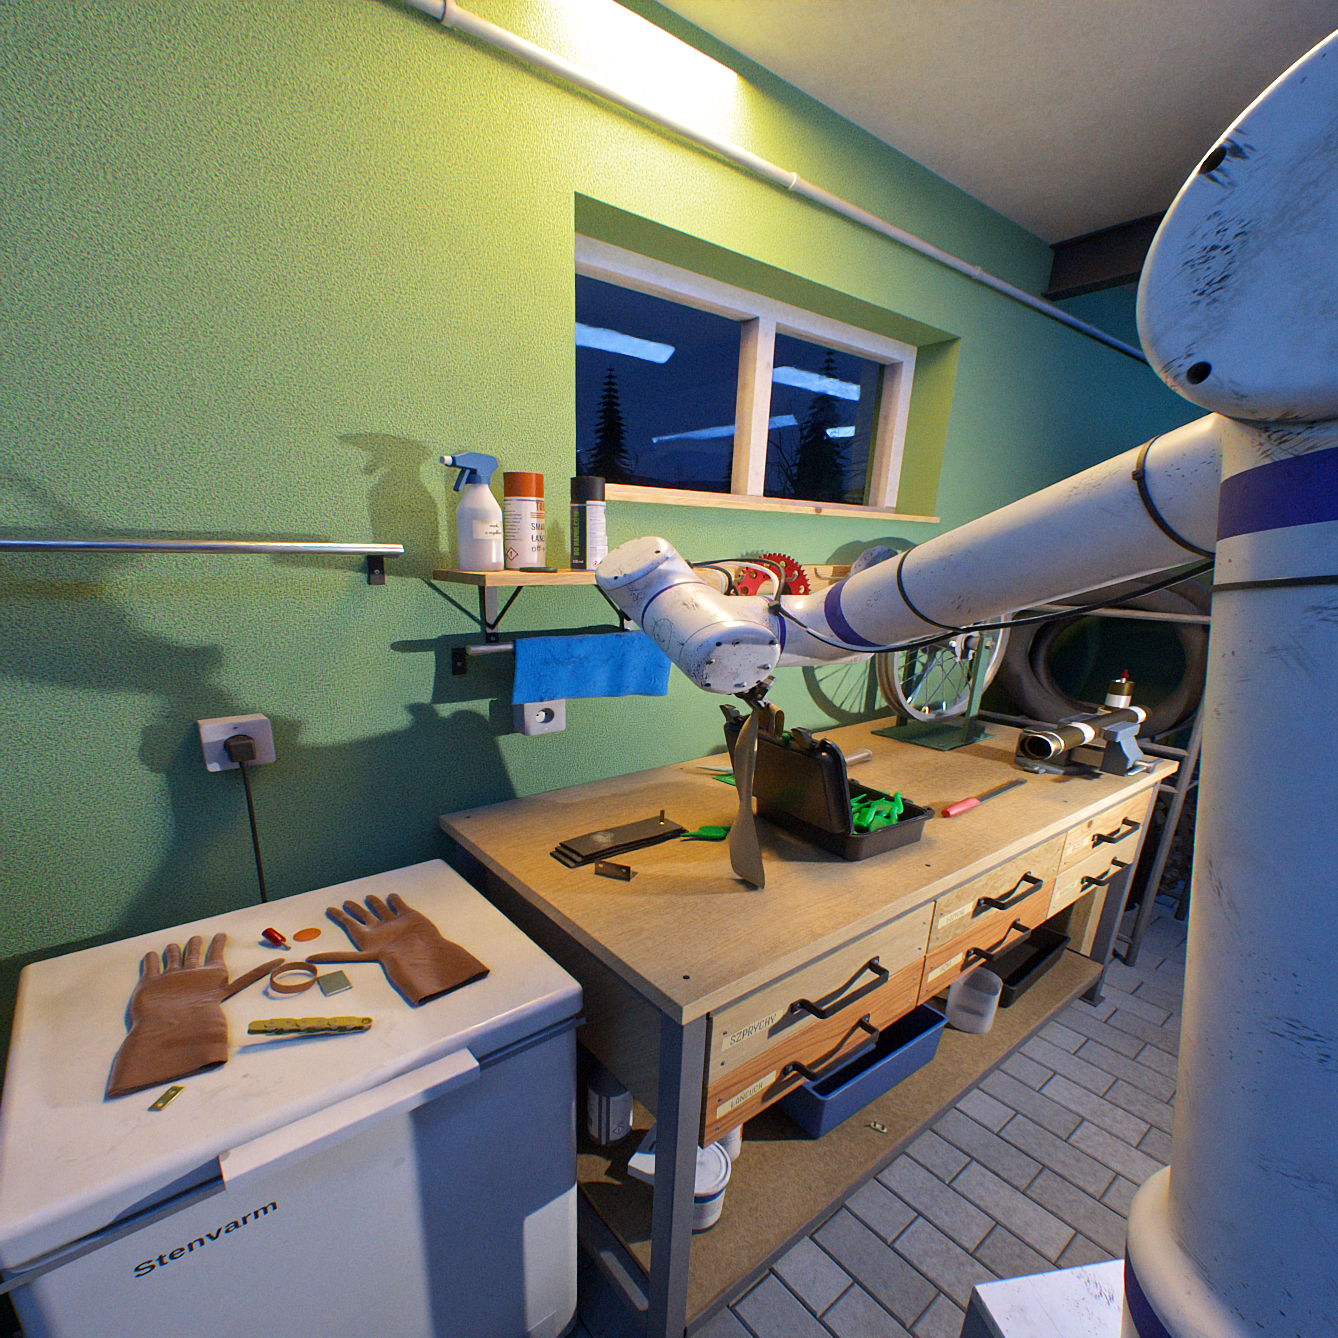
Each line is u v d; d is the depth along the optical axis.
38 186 0.777
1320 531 0.211
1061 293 2.006
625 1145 1.300
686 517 1.458
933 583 0.565
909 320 1.731
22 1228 0.565
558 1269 1.013
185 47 0.817
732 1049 0.887
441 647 1.210
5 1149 0.632
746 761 1.054
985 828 1.284
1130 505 0.416
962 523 2.104
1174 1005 1.945
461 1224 0.868
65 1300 0.603
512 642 1.193
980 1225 1.297
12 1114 0.669
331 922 1.013
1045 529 0.468
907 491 2.055
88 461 0.866
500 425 1.167
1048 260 2.003
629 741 1.532
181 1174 0.631
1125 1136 1.503
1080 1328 0.508
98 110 0.789
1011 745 1.847
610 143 1.149
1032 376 2.118
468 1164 0.848
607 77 1.117
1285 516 0.221
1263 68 1.252
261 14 0.849
